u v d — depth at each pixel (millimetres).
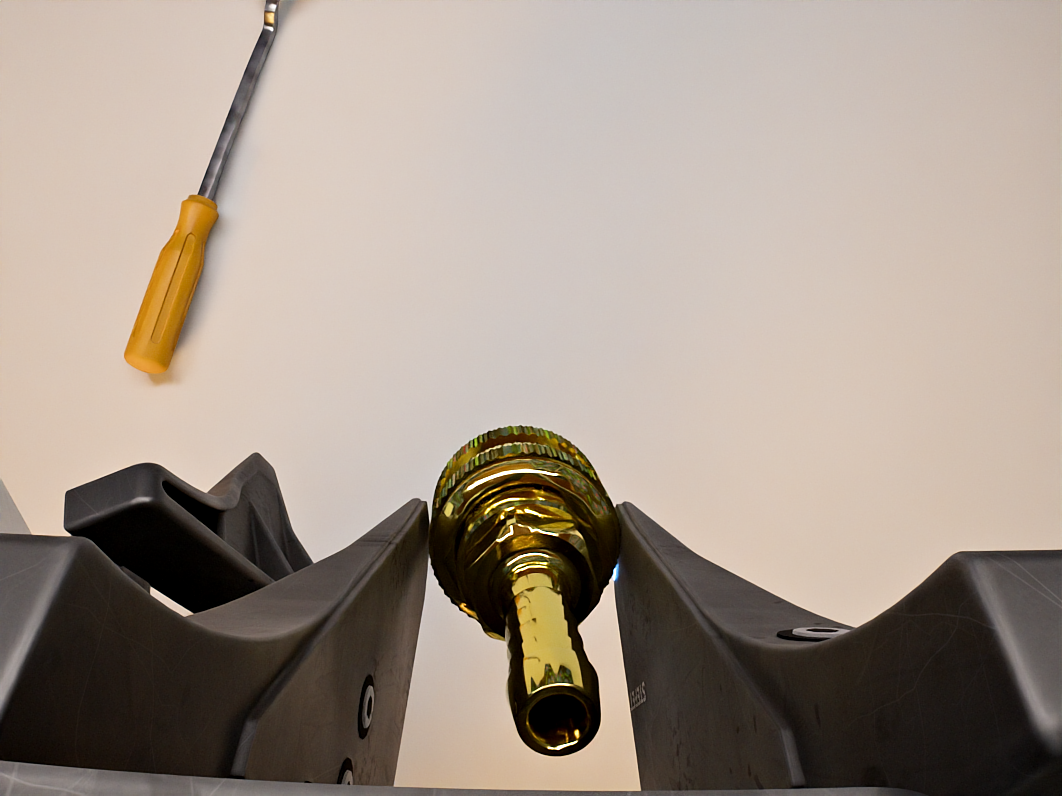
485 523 127
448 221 381
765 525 361
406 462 363
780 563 359
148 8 397
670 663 102
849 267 381
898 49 401
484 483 134
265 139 387
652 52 398
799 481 365
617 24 400
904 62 400
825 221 385
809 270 381
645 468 364
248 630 73
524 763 343
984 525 363
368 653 102
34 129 386
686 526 361
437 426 366
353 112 390
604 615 354
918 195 388
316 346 371
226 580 179
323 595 92
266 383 367
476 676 349
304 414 366
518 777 342
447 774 342
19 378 366
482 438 153
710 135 391
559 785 342
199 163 384
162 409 365
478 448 150
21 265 374
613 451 365
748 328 376
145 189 382
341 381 368
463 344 372
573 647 97
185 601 182
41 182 381
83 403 364
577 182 386
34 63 392
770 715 65
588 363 372
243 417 365
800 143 391
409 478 362
